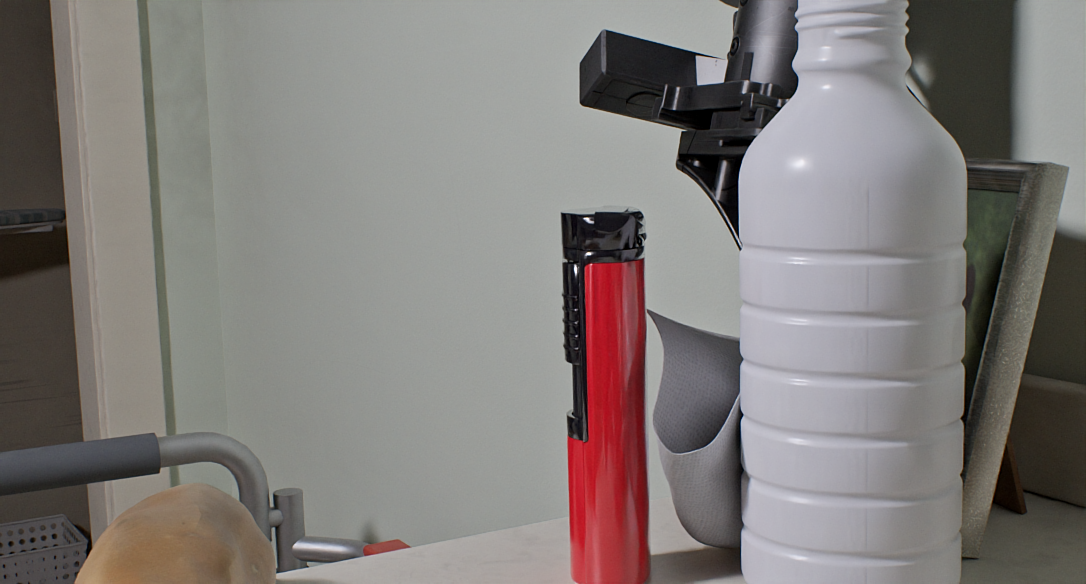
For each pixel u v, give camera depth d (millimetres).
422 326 1183
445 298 1139
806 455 460
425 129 1141
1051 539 549
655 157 862
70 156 1620
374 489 1311
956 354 463
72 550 3025
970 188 563
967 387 543
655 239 871
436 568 537
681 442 498
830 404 454
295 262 1437
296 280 1439
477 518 1127
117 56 1575
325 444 1412
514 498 1068
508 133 1021
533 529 583
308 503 1474
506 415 1066
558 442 1001
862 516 456
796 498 465
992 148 632
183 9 1617
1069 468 591
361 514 1346
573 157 946
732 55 594
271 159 1470
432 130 1130
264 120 1477
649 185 871
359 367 1314
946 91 652
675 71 660
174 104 1624
